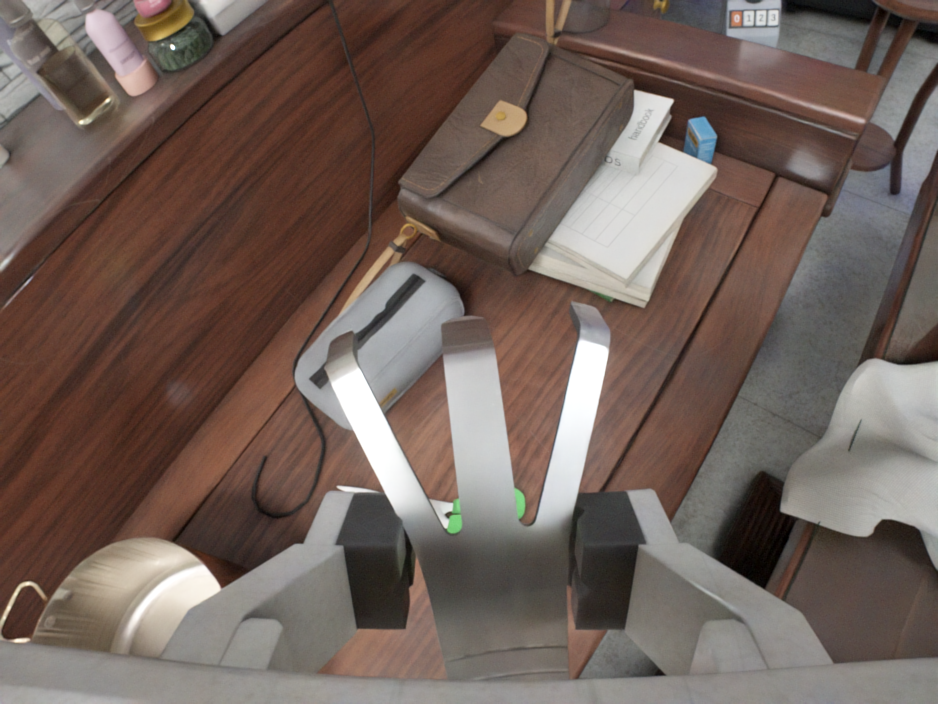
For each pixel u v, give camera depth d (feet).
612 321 2.156
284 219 2.170
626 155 2.143
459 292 2.355
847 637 1.088
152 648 1.890
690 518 2.960
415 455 2.061
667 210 2.094
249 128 1.836
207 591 1.956
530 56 2.034
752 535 2.695
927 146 3.771
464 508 0.297
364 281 2.174
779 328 3.353
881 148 3.311
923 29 4.122
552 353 2.143
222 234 1.958
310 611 0.259
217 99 1.682
